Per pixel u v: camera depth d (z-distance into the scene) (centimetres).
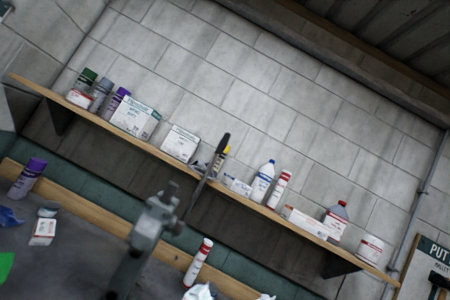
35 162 83.2
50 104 84.2
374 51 117.1
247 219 101.7
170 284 82.3
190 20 110.1
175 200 57.2
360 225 105.7
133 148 101.3
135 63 105.8
